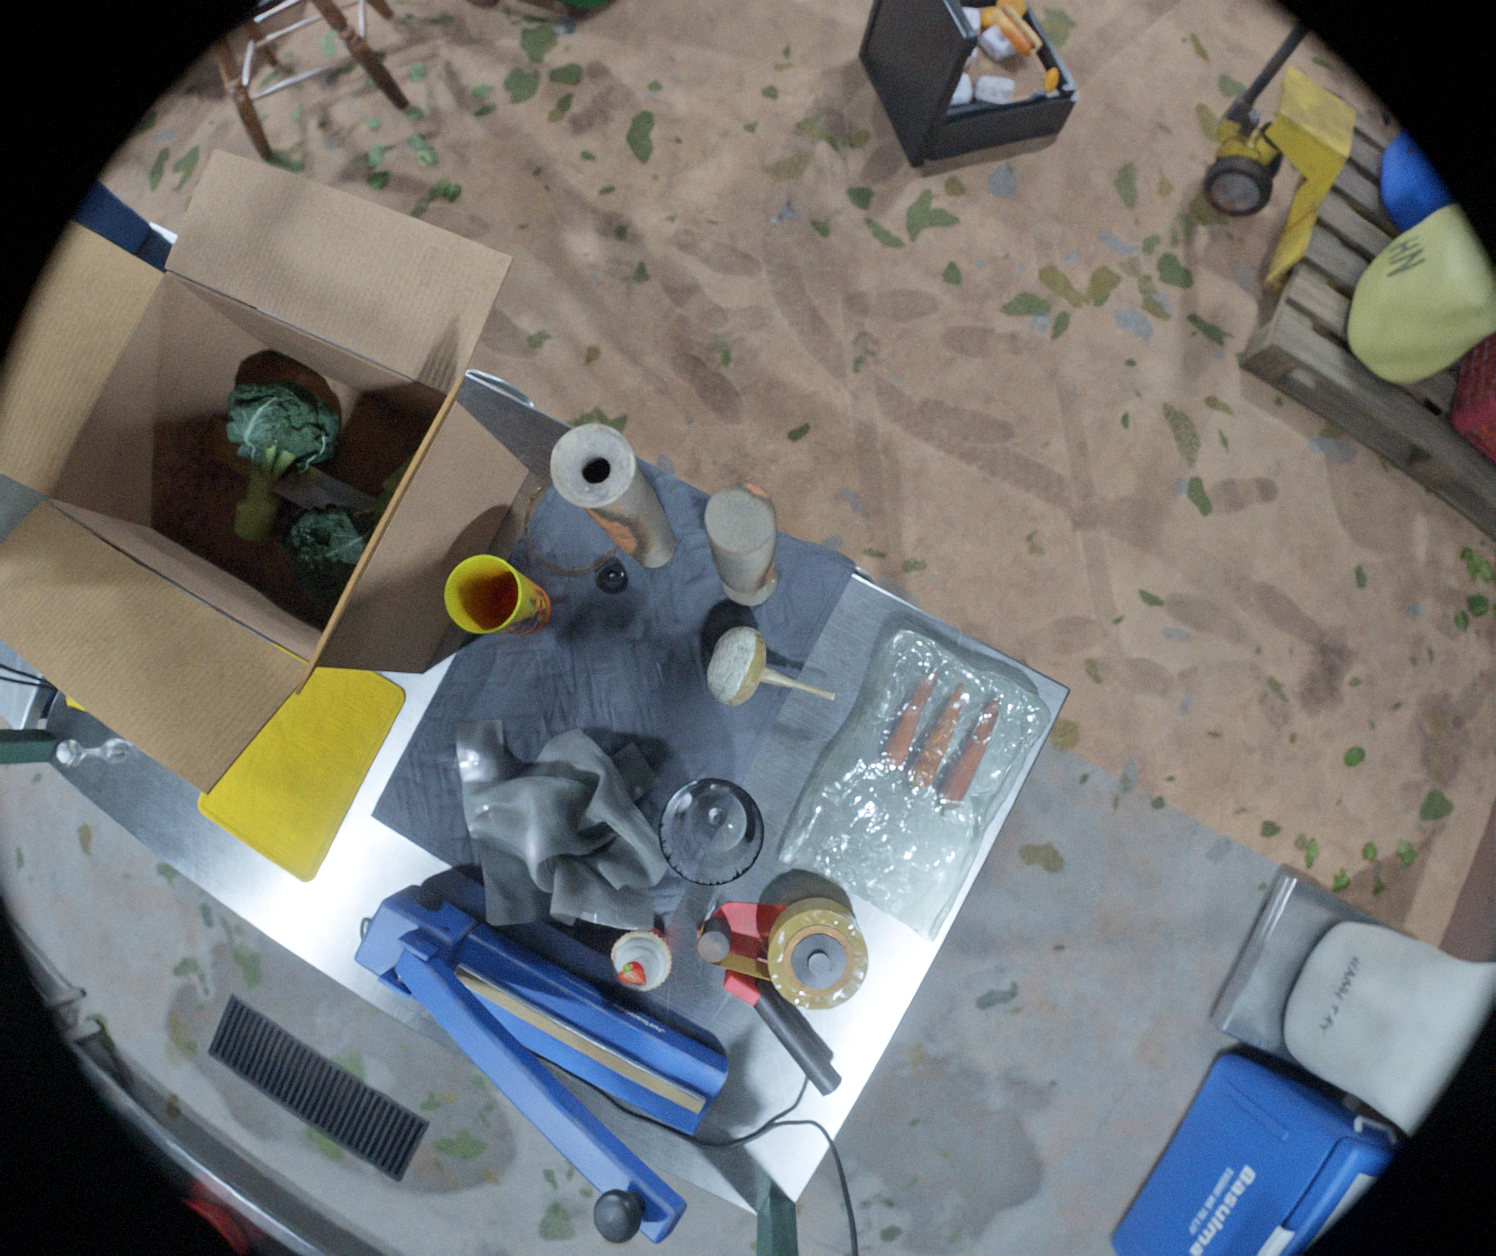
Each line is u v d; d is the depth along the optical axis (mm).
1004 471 1692
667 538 763
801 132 1771
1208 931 1600
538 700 827
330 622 505
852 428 1699
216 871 808
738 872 701
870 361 1713
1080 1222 1537
